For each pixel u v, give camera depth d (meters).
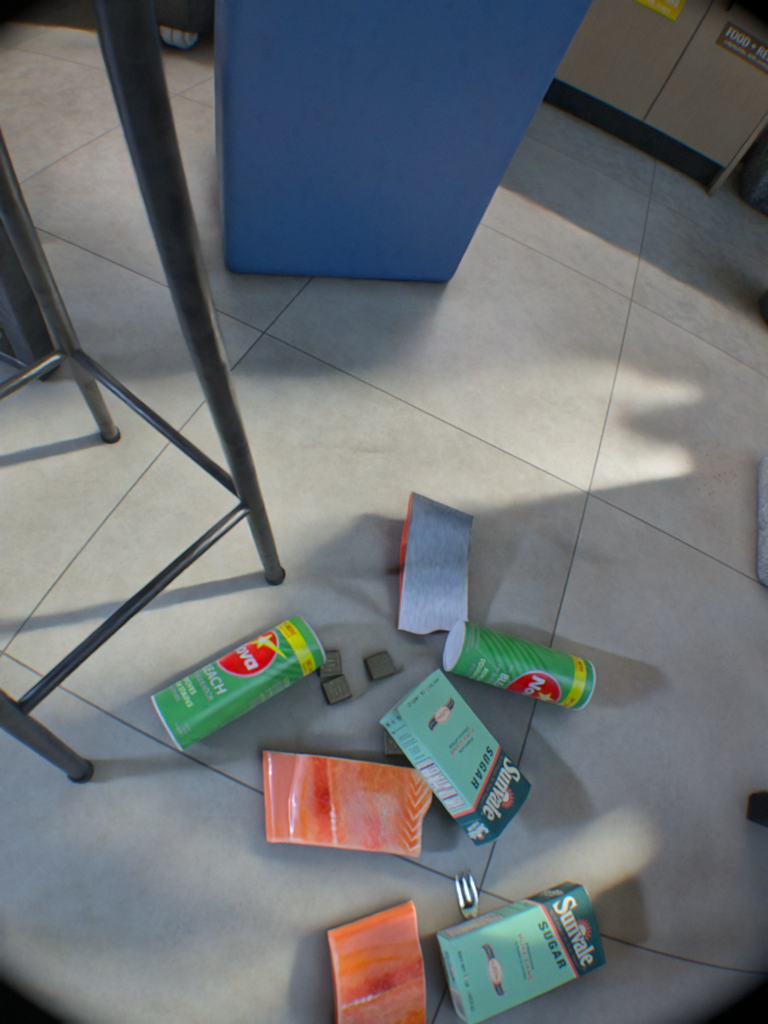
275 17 0.564
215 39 0.851
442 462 0.834
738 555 0.893
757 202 1.693
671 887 0.604
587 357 1.045
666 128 1.546
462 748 0.579
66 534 0.642
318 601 0.680
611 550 0.830
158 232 0.234
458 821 0.559
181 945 0.473
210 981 0.463
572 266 1.195
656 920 0.581
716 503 0.940
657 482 0.926
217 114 0.868
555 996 0.519
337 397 0.846
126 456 0.711
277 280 0.942
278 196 0.794
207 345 0.300
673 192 1.575
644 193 1.508
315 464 0.776
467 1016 0.458
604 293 1.173
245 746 0.580
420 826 0.560
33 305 0.640
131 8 0.151
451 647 0.671
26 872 0.468
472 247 1.133
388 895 0.540
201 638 0.624
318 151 0.740
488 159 0.802
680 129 1.531
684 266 1.342
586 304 1.133
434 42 0.627
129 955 0.457
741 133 1.461
